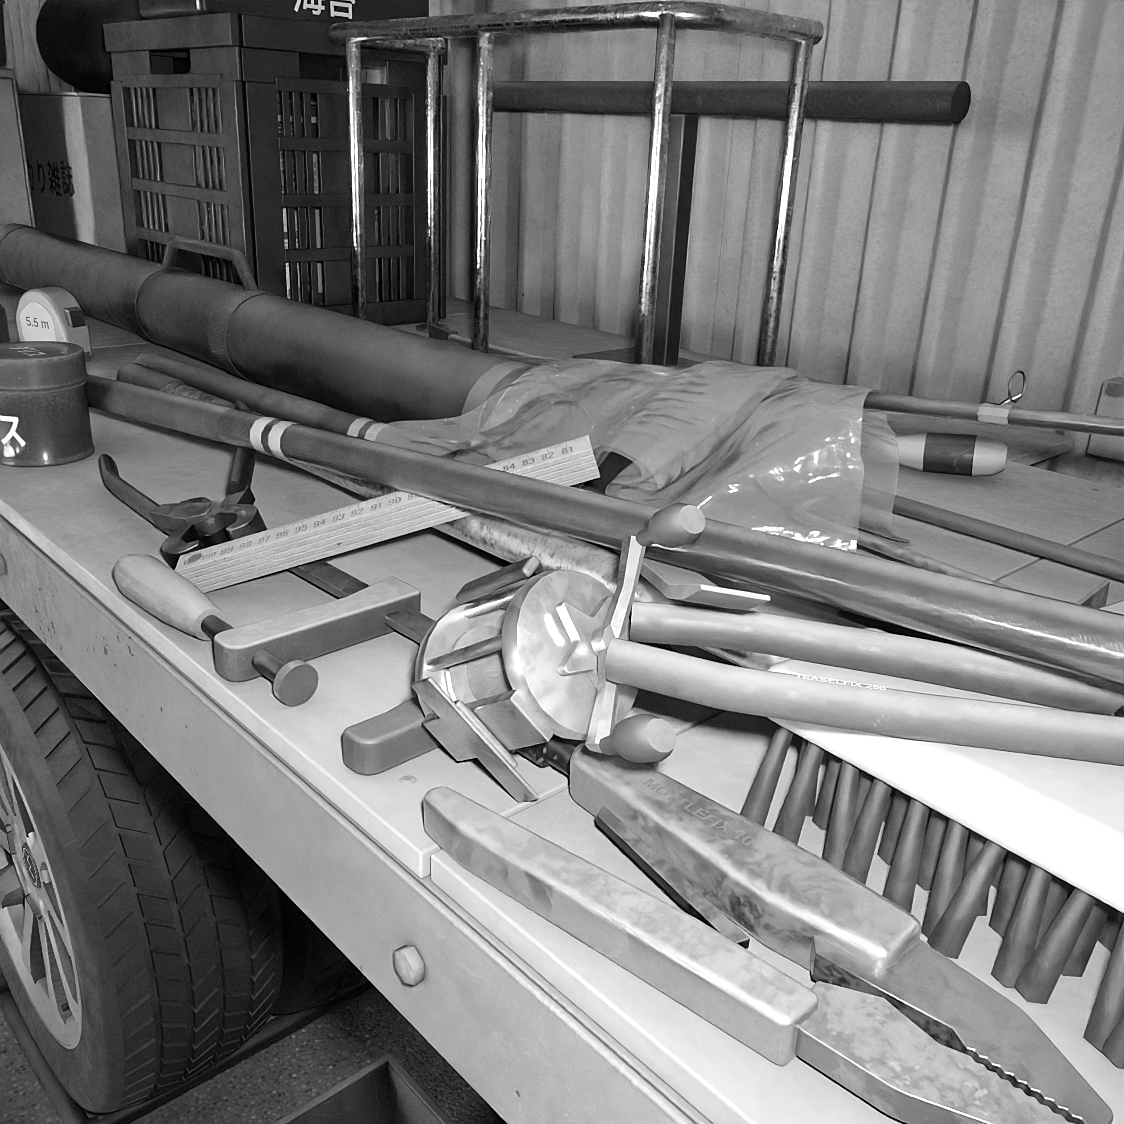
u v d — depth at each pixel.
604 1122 0.310
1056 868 0.298
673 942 0.303
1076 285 0.931
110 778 1.234
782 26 0.807
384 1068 1.426
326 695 0.461
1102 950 0.334
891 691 0.324
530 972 0.331
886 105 0.869
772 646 0.370
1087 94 0.889
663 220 1.073
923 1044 0.276
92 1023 1.246
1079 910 0.300
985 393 1.003
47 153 1.569
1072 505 0.757
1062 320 0.947
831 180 1.073
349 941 0.416
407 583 0.577
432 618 0.537
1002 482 0.802
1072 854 0.293
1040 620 0.316
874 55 1.021
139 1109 1.475
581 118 1.312
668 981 0.303
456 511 0.535
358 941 0.410
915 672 0.358
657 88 0.779
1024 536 0.630
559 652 0.371
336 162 1.193
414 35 0.971
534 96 1.164
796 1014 0.281
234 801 0.475
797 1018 0.280
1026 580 0.620
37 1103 1.572
